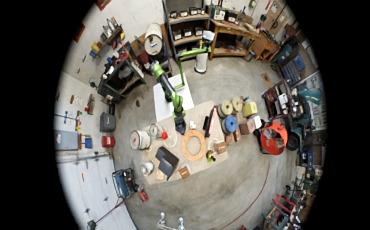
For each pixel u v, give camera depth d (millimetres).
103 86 857
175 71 1616
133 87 1651
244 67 1582
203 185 1295
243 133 1175
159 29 798
